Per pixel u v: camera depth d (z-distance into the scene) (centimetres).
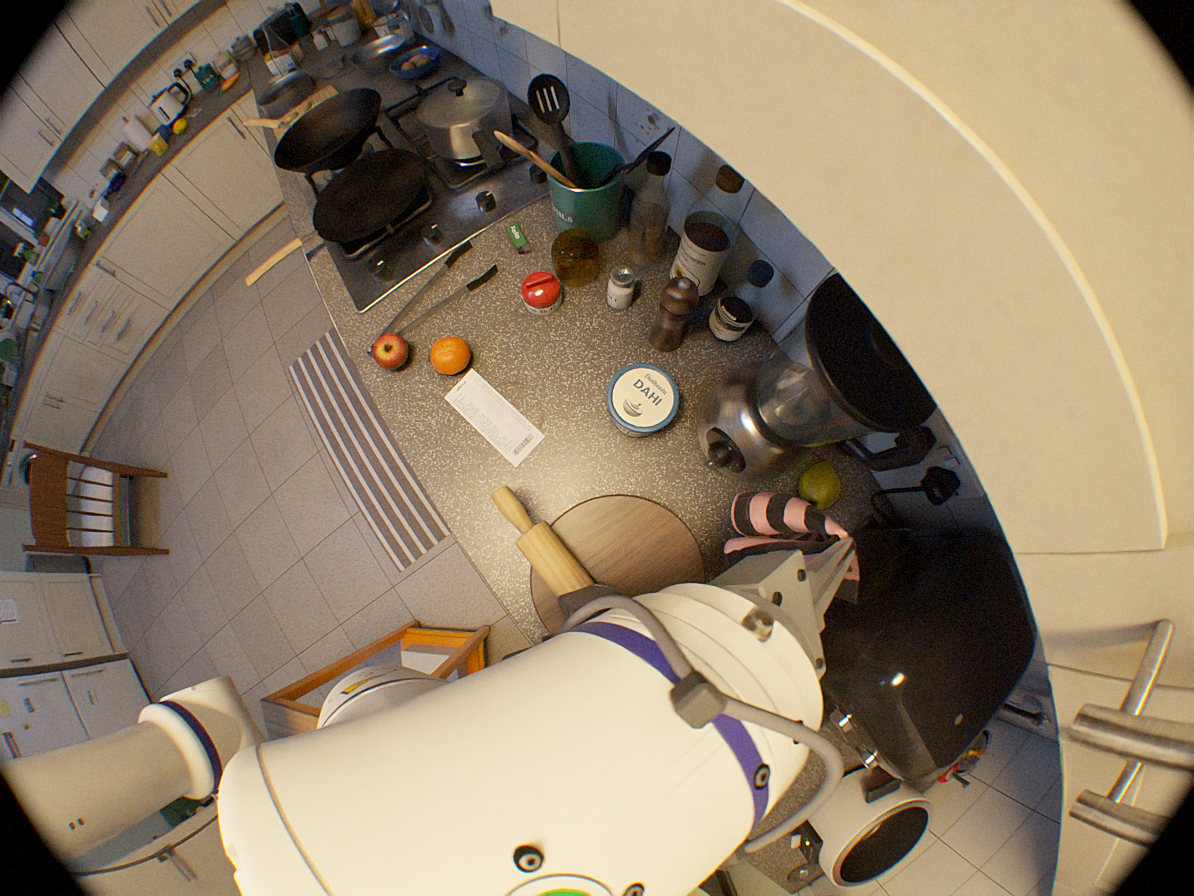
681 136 51.7
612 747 7.8
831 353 29.2
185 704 32.4
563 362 67.4
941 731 28.1
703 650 10.8
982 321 7.4
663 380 57.5
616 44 10.9
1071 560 6.9
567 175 60.5
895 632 33.2
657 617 12.4
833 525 27.0
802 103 7.8
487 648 143.2
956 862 27.9
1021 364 6.8
